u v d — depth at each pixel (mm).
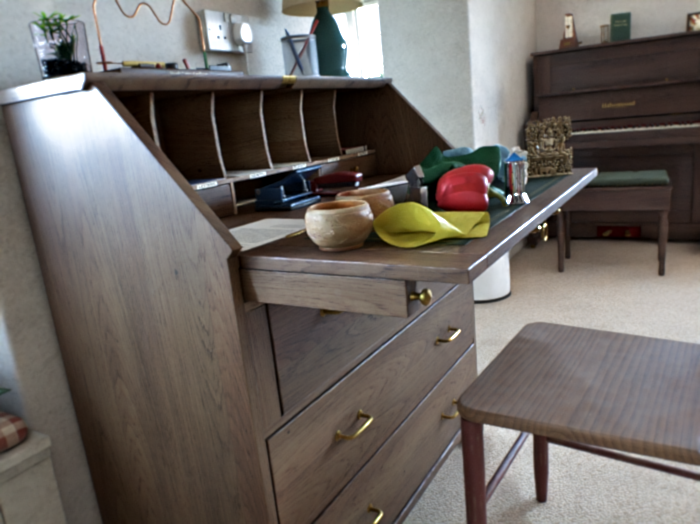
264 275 730
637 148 3397
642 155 3399
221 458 840
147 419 914
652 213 3447
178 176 748
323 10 1419
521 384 977
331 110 1436
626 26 3444
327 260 672
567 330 1185
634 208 2822
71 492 1054
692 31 3081
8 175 933
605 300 2598
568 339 1140
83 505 1076
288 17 1540
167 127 1145
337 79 1289
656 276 2861
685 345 1062
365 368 1044
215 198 1056
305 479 894
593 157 3541
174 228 761
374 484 1095
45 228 922
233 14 1306
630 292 2669
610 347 1085
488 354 2155
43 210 911
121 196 801
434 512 1335
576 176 1176
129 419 941
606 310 2477
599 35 3617
